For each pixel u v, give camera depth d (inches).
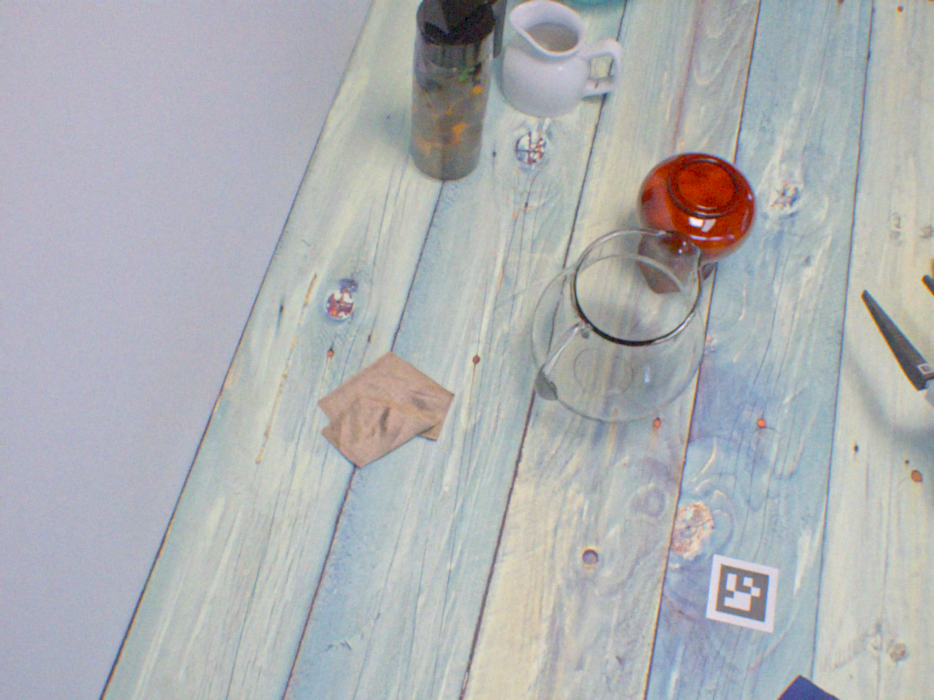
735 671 45.33
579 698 44.42
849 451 50.22
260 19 42.26
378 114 57.23
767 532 48.18
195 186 39.60
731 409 50.80
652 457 49.44
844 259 55.03
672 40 60.94
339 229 53.85
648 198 49.44
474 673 44.59
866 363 52.39
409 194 55.07
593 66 59.70
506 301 52.63
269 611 45.18
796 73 60.44
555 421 49.93
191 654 44.20
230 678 43.87
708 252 48.97
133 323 36.84
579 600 46.25
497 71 59.09
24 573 32.99
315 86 53.10
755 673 45.35
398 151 56.24
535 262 53.74
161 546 46.11
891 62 61.27
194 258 41.47
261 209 48.98
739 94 59.48
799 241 55.34
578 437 49.65
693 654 45.53
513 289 52.96
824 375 51.94
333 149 56.02
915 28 62.58
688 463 49.42
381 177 55.43
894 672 45.75
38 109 26.93
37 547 33.48
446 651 44.92
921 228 56.21
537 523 47.67
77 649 39.27
